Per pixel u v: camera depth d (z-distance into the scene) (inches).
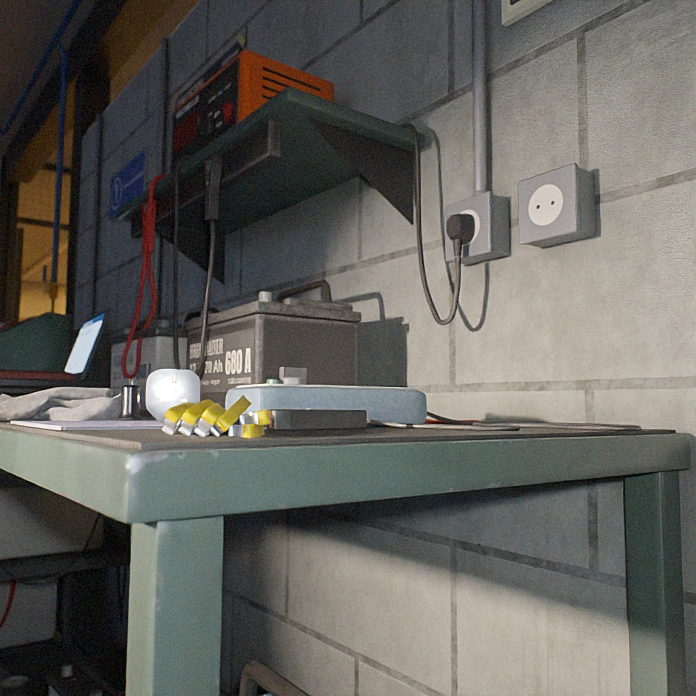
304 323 36.23
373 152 39.19
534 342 33.70
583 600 30.61
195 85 71.12
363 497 16.29
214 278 64.75
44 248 267.93
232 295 61.39
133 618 14.23
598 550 30.16
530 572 33.05
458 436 19.02
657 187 28.94
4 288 165.22
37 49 118.13
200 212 54.49
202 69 70.27
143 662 13.62
